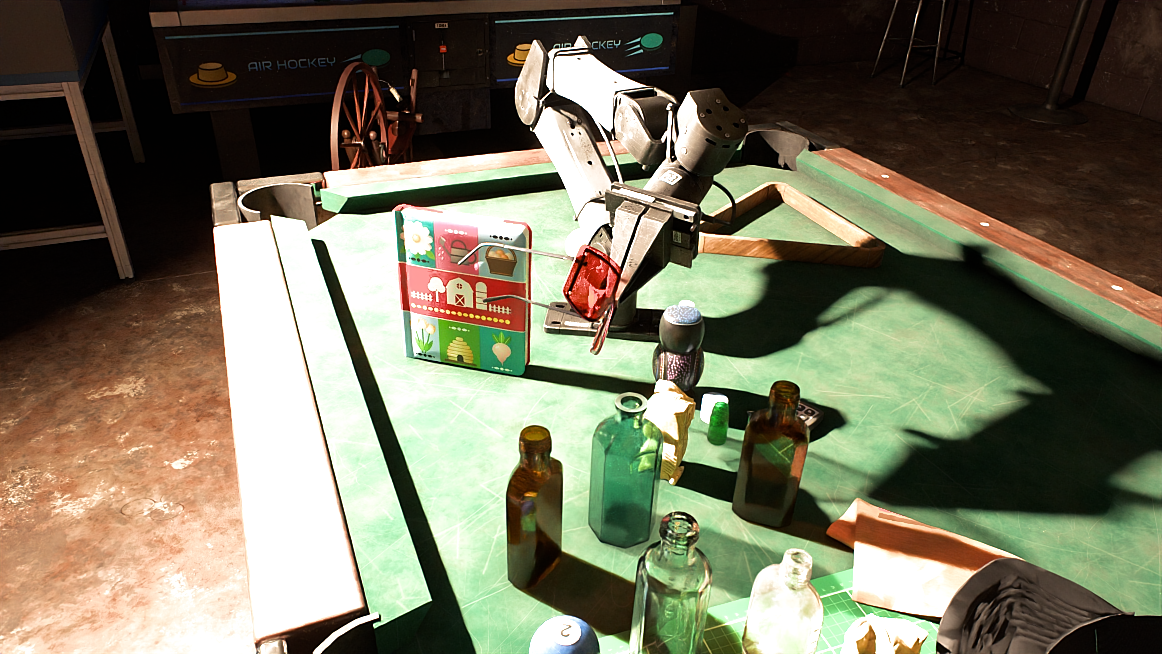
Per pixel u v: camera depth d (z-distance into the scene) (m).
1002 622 0.598
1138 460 0.915
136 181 3.599
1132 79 5.016
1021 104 5.130
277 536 0.723
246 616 1.609
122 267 2.754
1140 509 0.846
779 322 1.162
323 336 1.020
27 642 1.543
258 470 0.798
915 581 0.733
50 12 2.314
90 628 1.574
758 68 5.817
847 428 0.951
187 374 2.324
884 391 1.019
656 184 0.865
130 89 4.311
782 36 5.766
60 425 2.108
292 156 3.940
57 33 2.345
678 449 0.833
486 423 0.939
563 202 1.530
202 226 3.206
